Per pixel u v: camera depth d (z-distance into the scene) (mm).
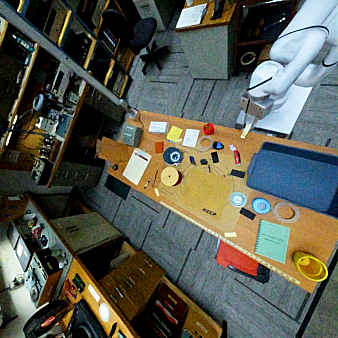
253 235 775
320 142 1327
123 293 1304
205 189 926
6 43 1591
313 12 344
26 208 2098
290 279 682
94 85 936
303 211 696
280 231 719
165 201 1053
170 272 1806
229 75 1825
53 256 1475
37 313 1195
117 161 1272
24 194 2191
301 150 665
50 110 1970
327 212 648
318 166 692
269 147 766
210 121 1852
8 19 572
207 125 928
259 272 1035
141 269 1657
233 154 883
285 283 1297
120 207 2356
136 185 1202
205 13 1269
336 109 1309
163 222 1953
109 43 2257
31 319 1172
